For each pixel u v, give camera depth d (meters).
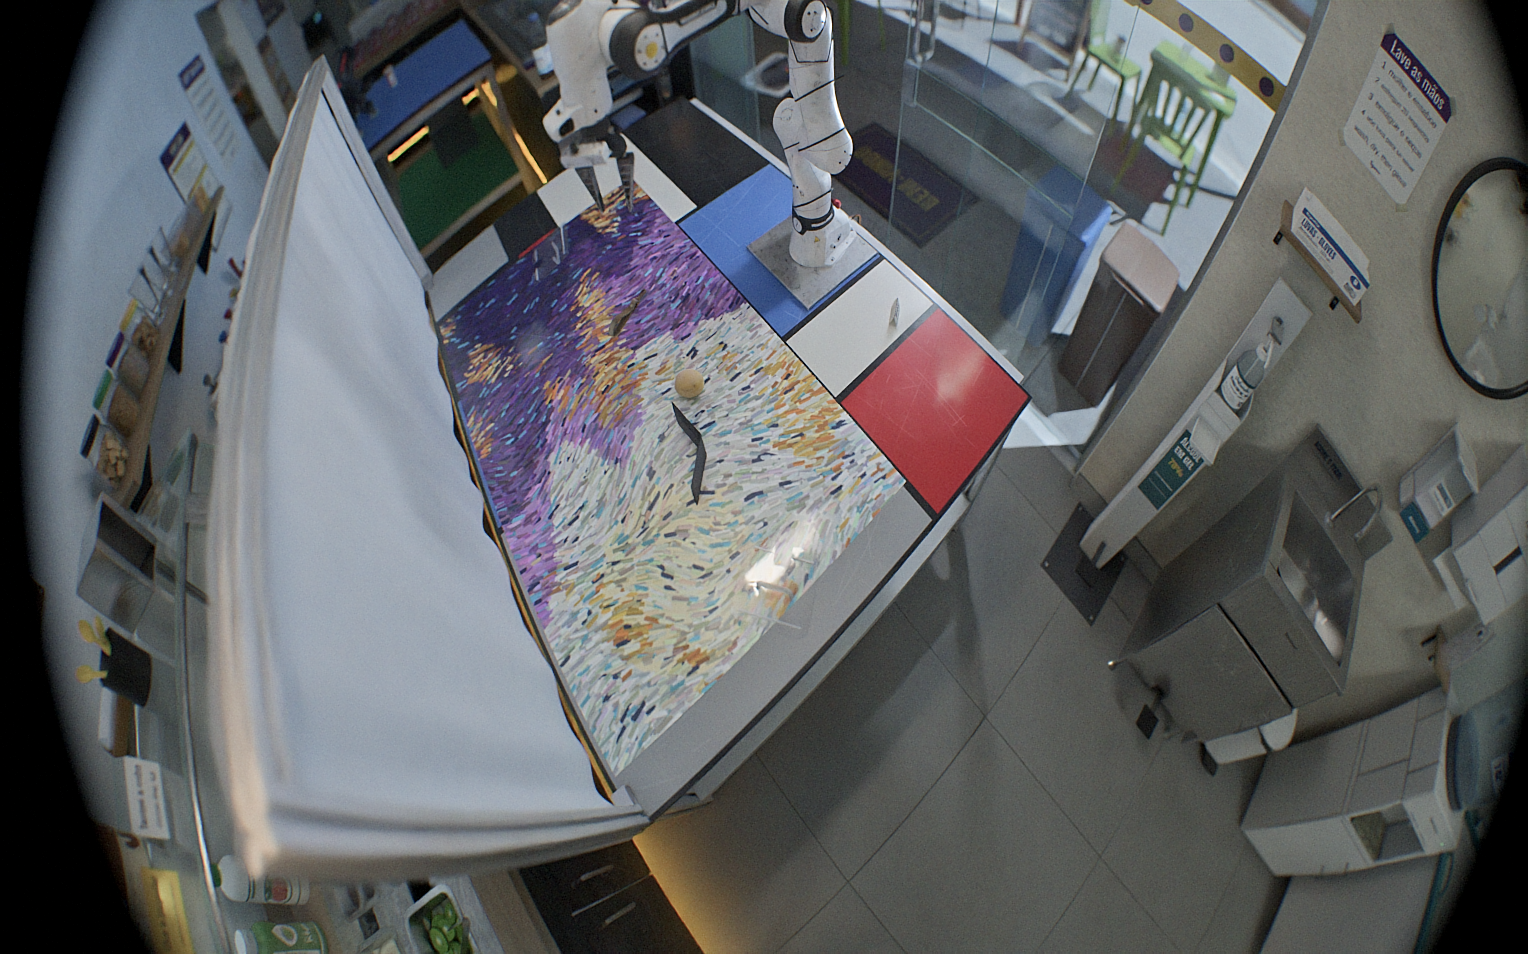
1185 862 1.162
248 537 0.235
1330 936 0.563
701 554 1.103
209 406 0.913
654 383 1.316
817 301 1.417
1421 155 0.372
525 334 1.422
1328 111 0.558
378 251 1.114
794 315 1.405
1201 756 1.335
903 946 1.200
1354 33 0.420
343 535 0.458
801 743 1.531
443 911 0.603
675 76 2.462
